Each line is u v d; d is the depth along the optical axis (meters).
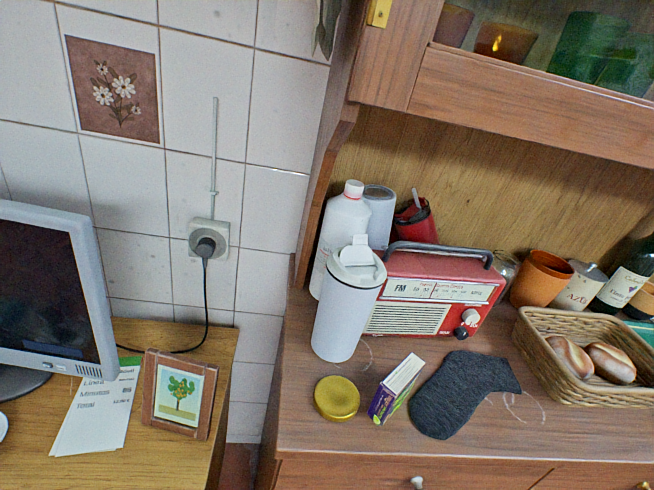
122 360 0.728
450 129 0.639
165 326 0.830
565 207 0.750
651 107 0.354
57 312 0.534
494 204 0.735
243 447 1.234
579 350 0.618
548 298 0.735
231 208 0.719
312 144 0.655
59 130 0.612
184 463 0.594
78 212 0.701
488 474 0.524
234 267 0.804
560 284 0.710
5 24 0.520
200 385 0.595
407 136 0.641
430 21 0.299
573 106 0.348
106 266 0.779
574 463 0.490
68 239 0.458
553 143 0.369
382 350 0.588
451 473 0.513
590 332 0.728
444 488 0.542
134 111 0.601
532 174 0.701
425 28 0.302
